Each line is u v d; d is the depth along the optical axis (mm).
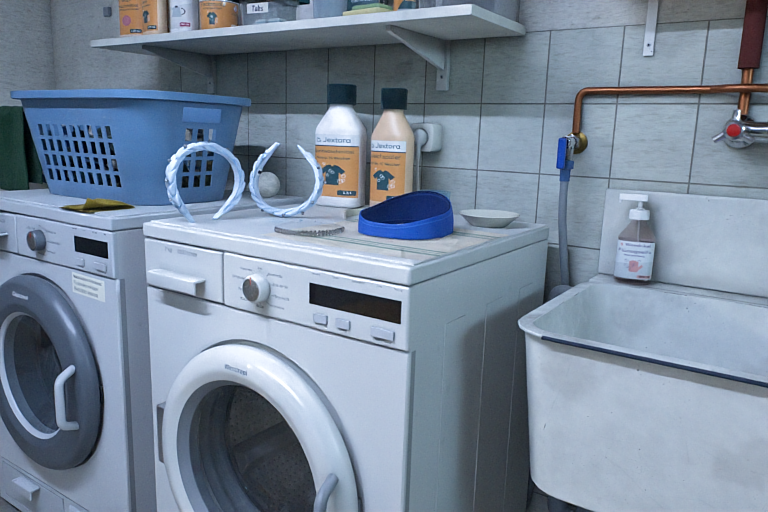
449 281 962
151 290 1208
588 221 1327
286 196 1703
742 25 1123
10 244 1470
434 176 1521
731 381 777
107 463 1372
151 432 1376
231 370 1035
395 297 881
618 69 1251
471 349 1064
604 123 1281
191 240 1113
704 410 803
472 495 1156
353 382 952
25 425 1494
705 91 1156
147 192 1396
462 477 1106
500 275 1126
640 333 1209
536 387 941
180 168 1420
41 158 1554
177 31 1658
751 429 776
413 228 1047
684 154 1206
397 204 1217
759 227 1144
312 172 1736
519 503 1390
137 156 1362
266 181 1615
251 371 1011
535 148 1369
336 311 946
